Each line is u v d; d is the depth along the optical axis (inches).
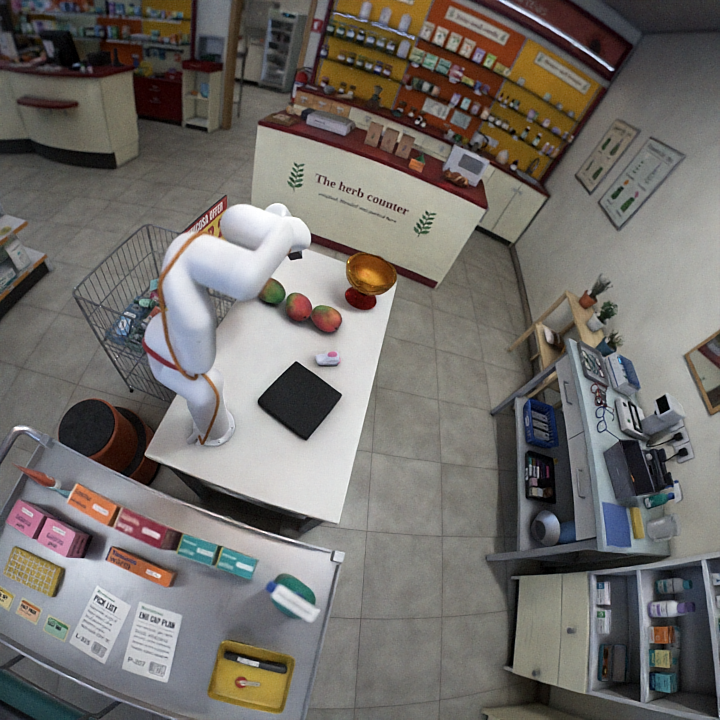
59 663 13.80
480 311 113.30
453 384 89.91
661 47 62.32
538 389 82.68
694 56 49.94
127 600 18.66
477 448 80.80
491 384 94.96
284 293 45.70
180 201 96.87
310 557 25.86
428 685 46.79
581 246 96.20
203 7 88.37
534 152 124.47
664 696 25.80
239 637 20.30
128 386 57.74
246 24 168.47
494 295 122.74
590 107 99.85
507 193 130.53
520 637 51.56
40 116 72.48
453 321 104.90
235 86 192.48
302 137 75.06
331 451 37.69
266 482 33.25
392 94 117.31
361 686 44.13
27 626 14.10
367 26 94.25
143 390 60.79
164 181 100.80
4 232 47.79
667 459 47.90
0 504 37.56
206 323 19.93
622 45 76.38
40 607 15.29
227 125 138.27
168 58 107.05
